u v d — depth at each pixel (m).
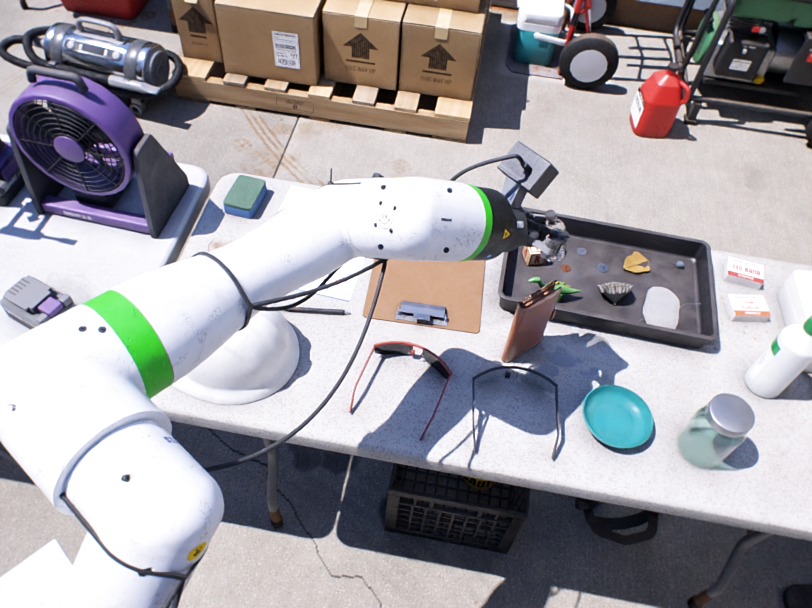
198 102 2.866
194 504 0.587
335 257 0.876
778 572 1.816
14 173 1.458
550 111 2.952
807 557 1.844
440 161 2.723
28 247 1.394
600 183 2.694
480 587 1.754
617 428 1.209
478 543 1.791
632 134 2.887
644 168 2.761
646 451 1.191
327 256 0.864
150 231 1.408
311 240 0.846
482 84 3.044
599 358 1.303
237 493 1.869
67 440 0.600
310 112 2.806
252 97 2.797
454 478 1.921
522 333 1.221
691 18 3.324
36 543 1.763
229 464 0.760
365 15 2.548
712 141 2.887
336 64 2.725
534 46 3.068
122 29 3.155
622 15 3.371
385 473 1.926
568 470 1.162
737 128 2.948
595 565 1.802
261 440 1.966
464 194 0.852
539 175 0.901
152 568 0.588
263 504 1.855
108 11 3.177
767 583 1.797
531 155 0.914
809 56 2.657
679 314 1.371
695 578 1.796
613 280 1.416
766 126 2.967
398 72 2.753
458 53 2.598
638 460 1.180
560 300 1.367
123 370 0.680
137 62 2.624
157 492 0.583
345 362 1.268
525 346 1.277
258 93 2.776
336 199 0.881
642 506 1.159
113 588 0.592
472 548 1.813
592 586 1.770
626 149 2.826
